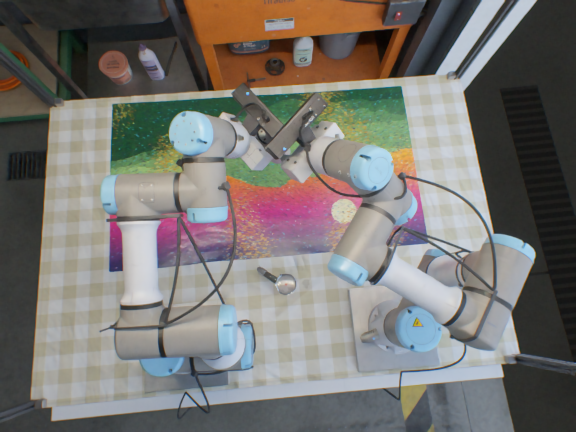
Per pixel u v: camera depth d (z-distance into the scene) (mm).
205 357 615
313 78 1873
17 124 2030
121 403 961
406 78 1183
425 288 592
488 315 582
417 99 1167
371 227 594
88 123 1134
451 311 586
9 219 1909
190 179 586
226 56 1896
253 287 1028
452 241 1065
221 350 580
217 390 971
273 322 1008
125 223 581
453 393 1746
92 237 1055
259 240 1058
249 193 1089
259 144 728
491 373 988
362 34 1935
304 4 1302
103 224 1064
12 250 1873
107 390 964
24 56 1909
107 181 586
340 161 577
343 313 1016
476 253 661
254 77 1871
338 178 604
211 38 1408
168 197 583
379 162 550
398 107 1159
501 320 584
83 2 1312
